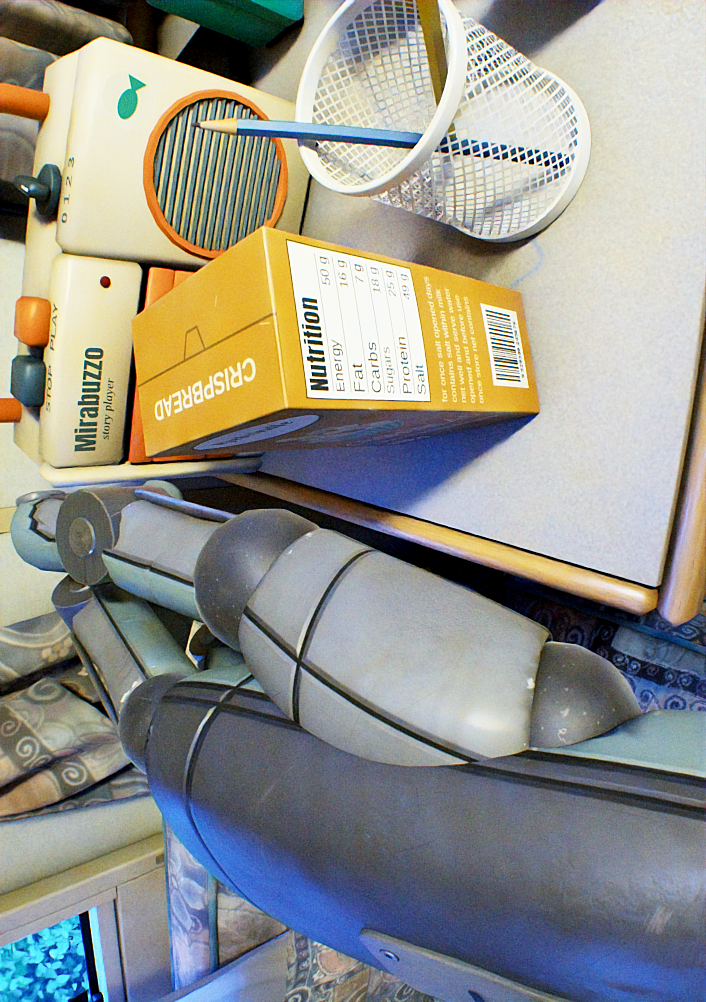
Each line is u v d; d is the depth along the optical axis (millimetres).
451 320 253
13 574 552
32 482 548
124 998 712
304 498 421
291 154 362
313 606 97
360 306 218
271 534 110
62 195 300
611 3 244
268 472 446
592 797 72
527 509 307
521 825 74
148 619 142
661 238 246
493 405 268
